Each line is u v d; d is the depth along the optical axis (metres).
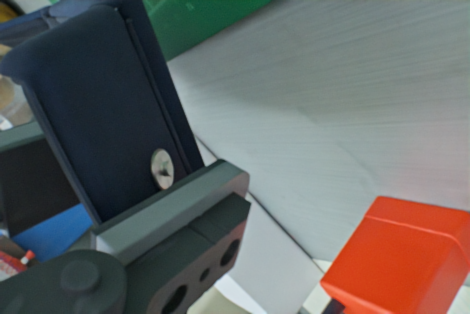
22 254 0.828
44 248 0.865
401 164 0.143
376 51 0.113
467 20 0.090
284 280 0.276
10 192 0.083
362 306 0.137
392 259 0.141
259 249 0.270
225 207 0.082
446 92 0.108
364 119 0.138
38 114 0.065
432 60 0.103
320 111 0.151
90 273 0.055
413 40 0.103
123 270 0.058
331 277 0.150
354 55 0.119
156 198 0.074
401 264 0.137
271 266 0.273
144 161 0.088
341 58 0.124
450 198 0.139
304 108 0.157
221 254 0.078
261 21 0.136
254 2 0.126
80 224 0.901
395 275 0.135
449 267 0.133
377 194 0.168
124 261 0.064
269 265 0.273
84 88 0.072
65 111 0.067
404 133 0.130
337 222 0.215
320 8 0.115
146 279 0.063
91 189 0.073
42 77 0.064
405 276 0.133
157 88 0.108
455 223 0.136
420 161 0.135
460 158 0.122
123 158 0.081
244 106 0.187
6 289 0.052
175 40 0.178
